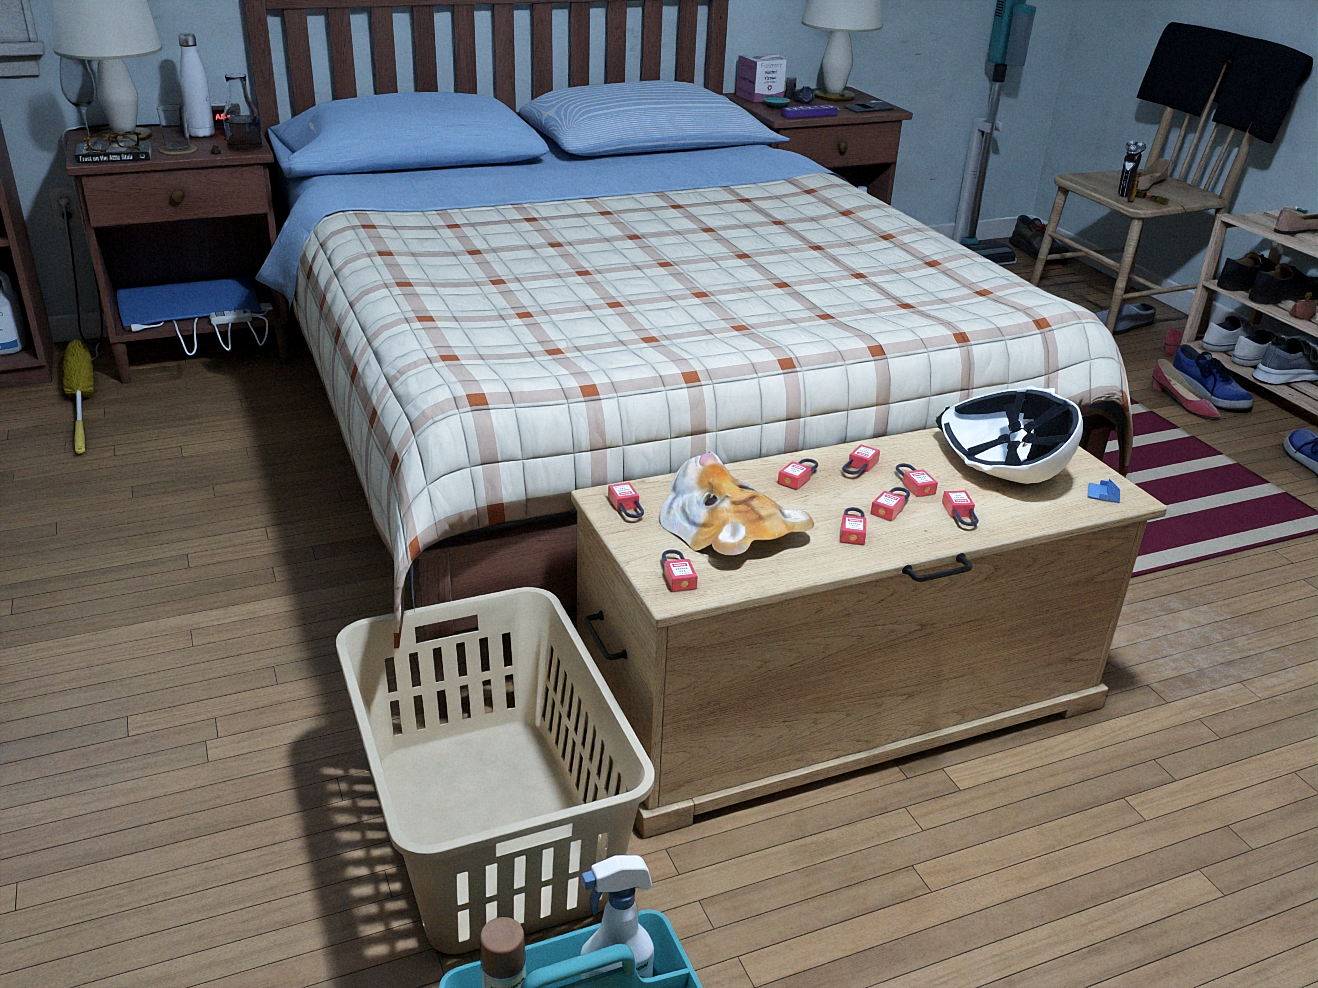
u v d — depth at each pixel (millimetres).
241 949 1740
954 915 1841
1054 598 2074
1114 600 2143
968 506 1967
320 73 3464
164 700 2199
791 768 2025
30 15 3102
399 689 2055
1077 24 4332
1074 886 1898
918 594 1933
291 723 2158
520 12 3595
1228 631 2505
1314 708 2298
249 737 2123
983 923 1829
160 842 1908
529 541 2080
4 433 3049
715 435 2125
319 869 1873
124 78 3114
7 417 3124
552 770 2073
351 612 2450
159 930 1764
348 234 2670
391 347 2175
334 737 2130
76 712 2162
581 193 3041
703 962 1750
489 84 3665
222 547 2638
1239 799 2079
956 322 2337
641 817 1936
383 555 2634
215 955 1730
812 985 1723
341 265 2554
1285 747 2199
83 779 2020
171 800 1986
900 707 2058
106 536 2659
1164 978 1755
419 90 3551
